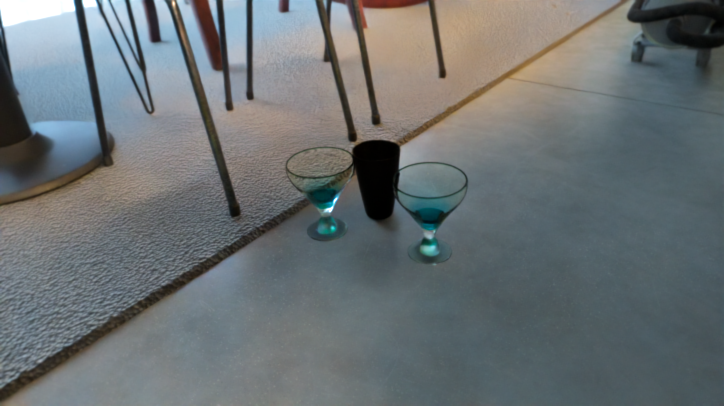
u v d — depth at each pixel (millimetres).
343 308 897
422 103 1595
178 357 828
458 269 963
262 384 775
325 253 1027
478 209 1122
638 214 1071
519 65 1834
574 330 824
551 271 943
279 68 1961
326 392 756
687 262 941
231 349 835
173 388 779
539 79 1737
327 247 1043
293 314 892
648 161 1247
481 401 728
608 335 812
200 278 987
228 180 1104
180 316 905
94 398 772
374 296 917
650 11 1588
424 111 1544
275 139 1447
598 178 1197
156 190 1251
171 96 1782
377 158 1113
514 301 886
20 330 883
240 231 1086
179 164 1357
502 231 1051
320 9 1268
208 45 1954
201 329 876
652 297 874
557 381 747
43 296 953
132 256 1037
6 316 914
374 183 1049
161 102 1740
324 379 775
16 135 1352
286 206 1156
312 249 1040
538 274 938
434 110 1546
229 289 956
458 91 1659
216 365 810
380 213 1094
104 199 1231
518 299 889
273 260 1019
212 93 1782
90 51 1216
